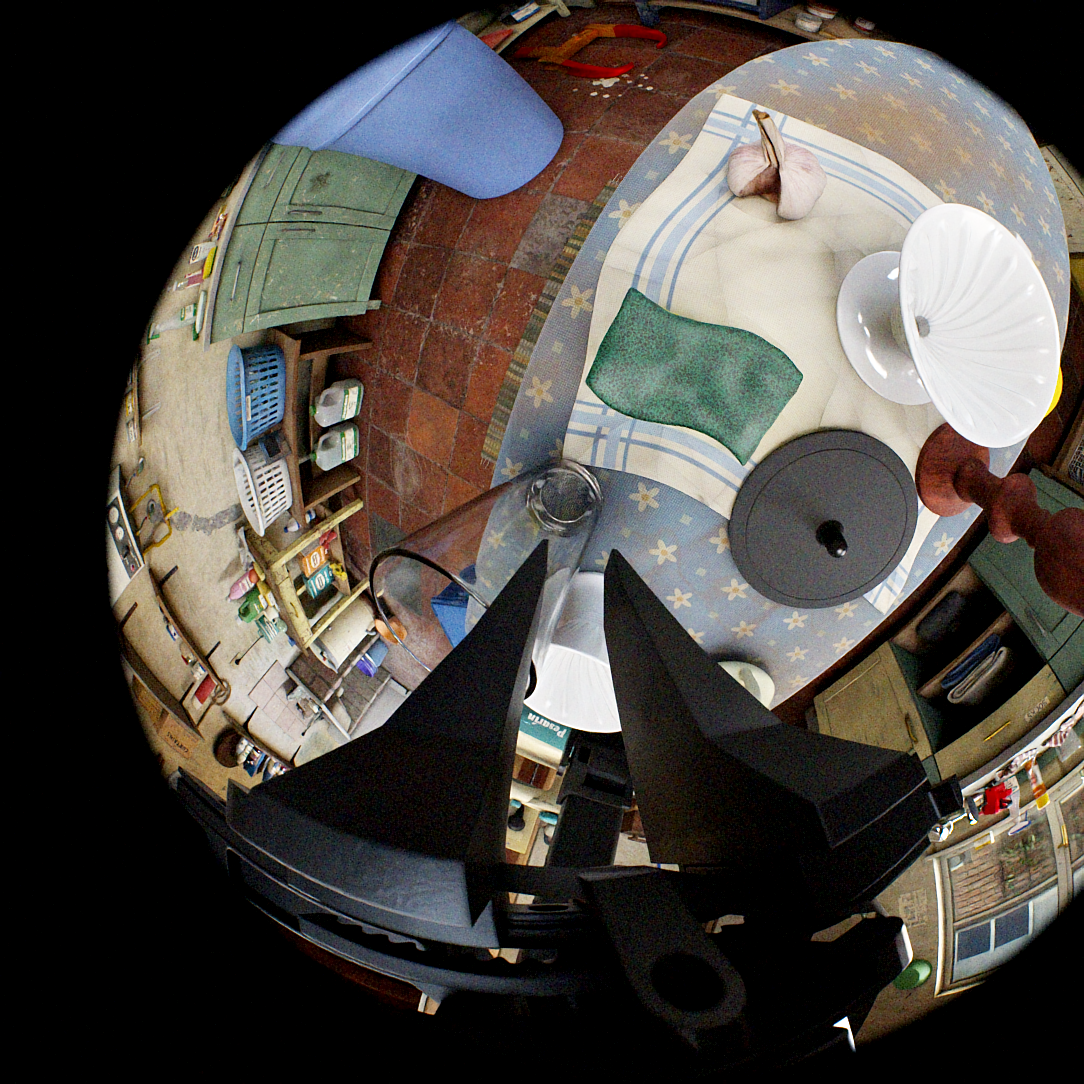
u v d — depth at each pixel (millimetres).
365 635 1797
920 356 101
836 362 172
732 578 261
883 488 197
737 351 158
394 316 925
